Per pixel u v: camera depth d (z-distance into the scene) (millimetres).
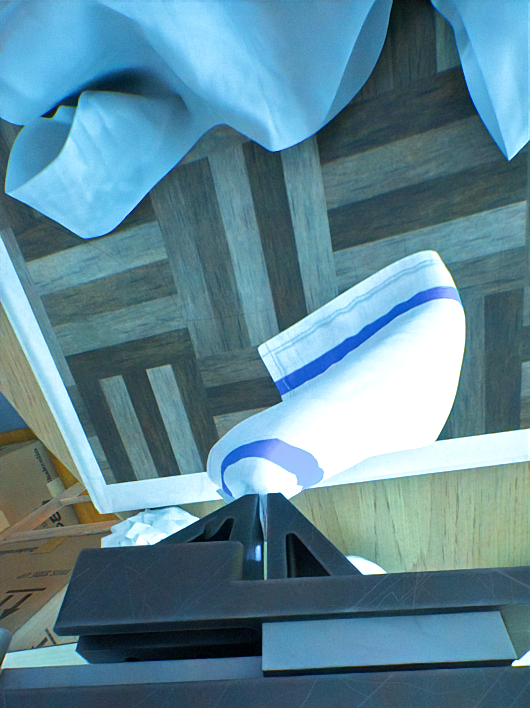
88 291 282
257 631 78
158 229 256
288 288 256
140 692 63
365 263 242
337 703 60
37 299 291
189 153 235
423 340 197
